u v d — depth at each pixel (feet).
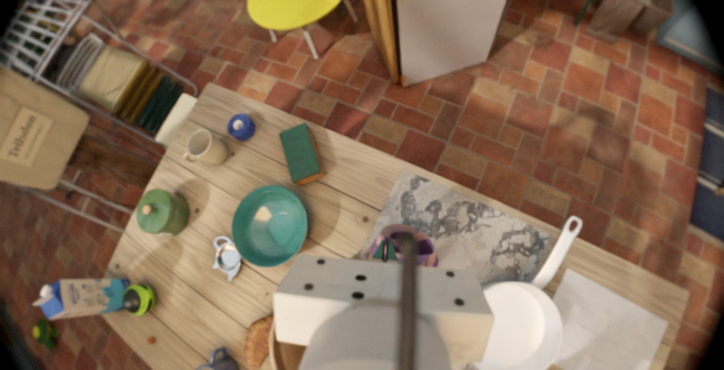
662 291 1.820
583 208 4.303
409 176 2.405
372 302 0.543
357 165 2.516
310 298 0.585
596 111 4.606
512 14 5.344
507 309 2.018
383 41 4.734
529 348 1.920
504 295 2.046
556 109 4.751
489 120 4.929
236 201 2.649
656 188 4.114
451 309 0.563
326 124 5.475
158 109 5.963
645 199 4.118
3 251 6.661
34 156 2.250
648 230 4.003
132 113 5.443
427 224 2.289
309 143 2.478
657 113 4.370
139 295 2.359
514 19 5.309
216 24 6.751
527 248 2.106
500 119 4.897
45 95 2.164
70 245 6.069
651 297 1.831
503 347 1.959
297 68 5.921
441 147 4.973
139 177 3.741
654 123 4.346
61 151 2.489
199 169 2.812
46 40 6.514
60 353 5.451
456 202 2.287
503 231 2.169
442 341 0.463
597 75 4.744
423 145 5.039
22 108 2.002
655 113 4.378
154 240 2.725
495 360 1.945
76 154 2.824
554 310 1.772
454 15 3.890
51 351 5.516
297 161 2.457
